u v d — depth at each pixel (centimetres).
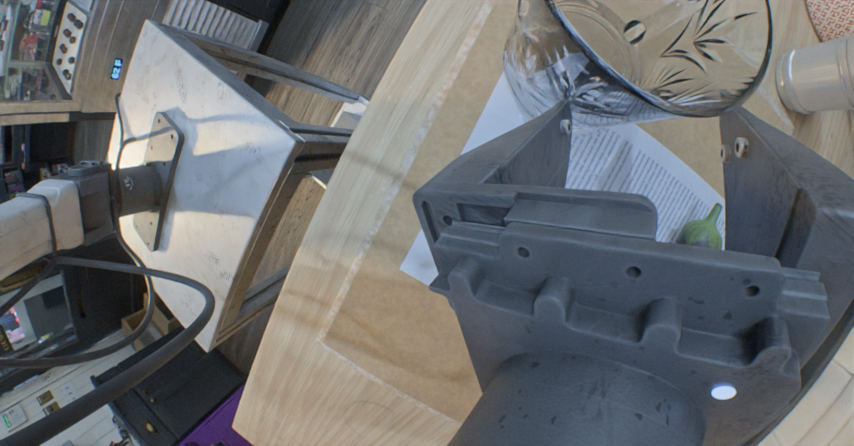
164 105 30.0
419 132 20.4
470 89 18.9
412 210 21.7
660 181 16.1
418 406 25.0
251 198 28.1
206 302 14.4
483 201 6.7
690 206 15.6
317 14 111.9
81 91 54.7
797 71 8.2
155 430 103.8
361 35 109.1
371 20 106.7
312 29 114.0
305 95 121.0
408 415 26.1
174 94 29.1
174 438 106.8
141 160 33.4
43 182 16.2
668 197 16.1
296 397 30.2
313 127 32.3
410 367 24.6
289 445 33.8
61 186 16.7
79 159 210.9
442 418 24.6
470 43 18.2
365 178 22.3
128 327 148.6
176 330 163.9
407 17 102.7
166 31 29.6
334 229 23.9
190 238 32.5
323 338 26.4
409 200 21.6
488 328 6.3
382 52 108.4
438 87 19.5
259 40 110.9
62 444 68.3
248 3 92.7
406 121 20.6
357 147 21.9
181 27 75.3
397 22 104.2
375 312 24.4
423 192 7.9
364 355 25.6
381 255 23.1
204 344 36.8
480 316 6.3
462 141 19.8
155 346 144.0
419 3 100.2
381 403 26.7
